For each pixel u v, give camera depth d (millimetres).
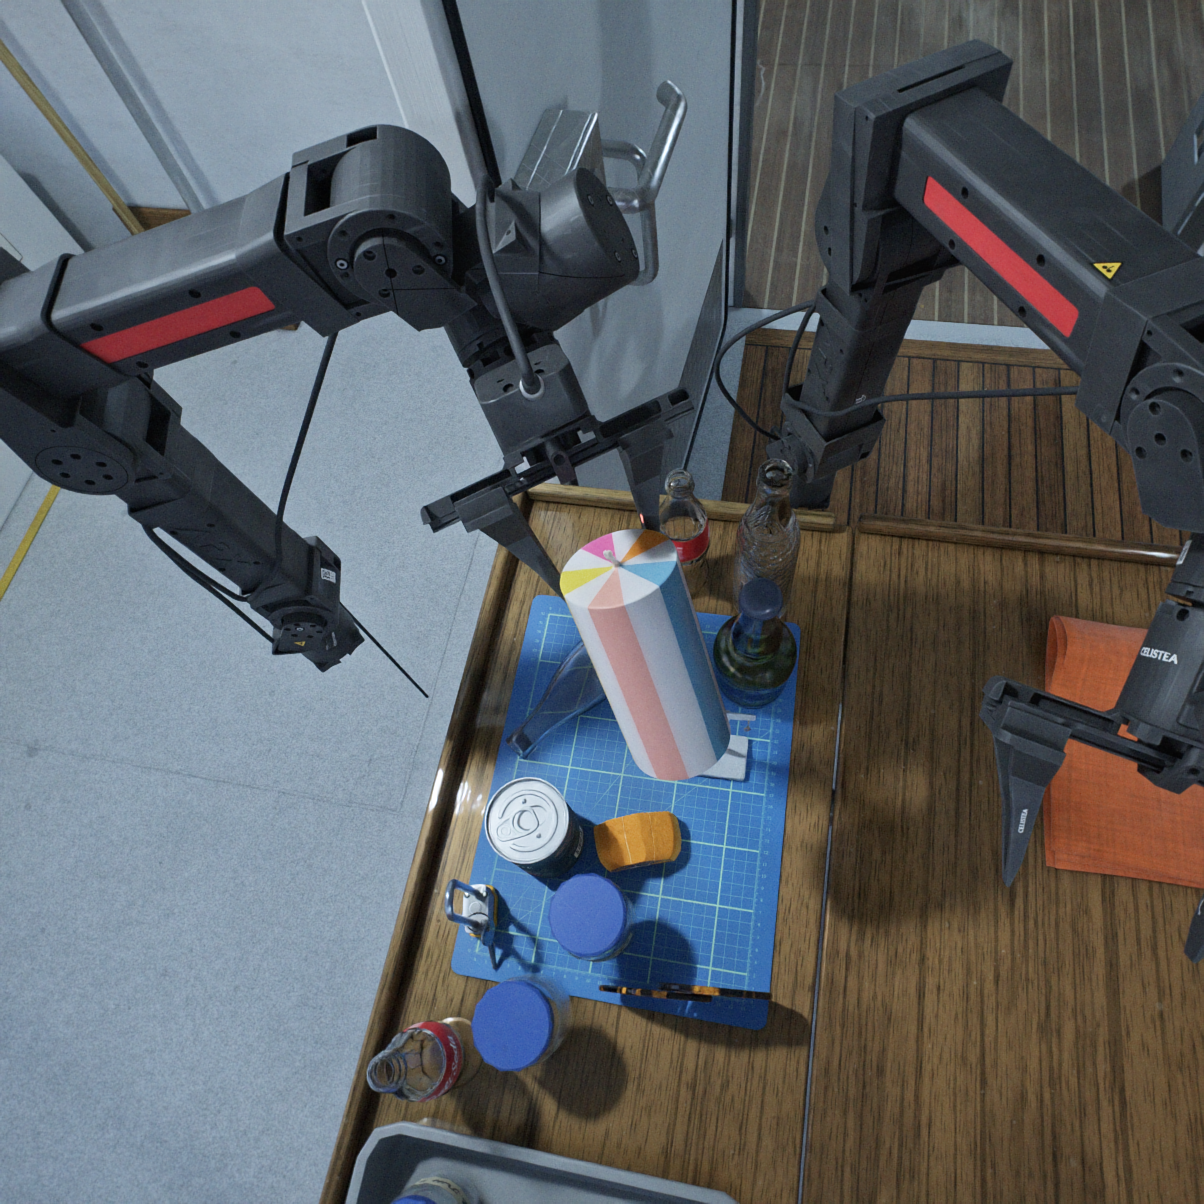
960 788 727
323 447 1897
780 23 2380
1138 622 773
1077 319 378
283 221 401
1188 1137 608
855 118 448
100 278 426
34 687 1709
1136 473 366
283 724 1619
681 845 729
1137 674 383
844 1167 620
